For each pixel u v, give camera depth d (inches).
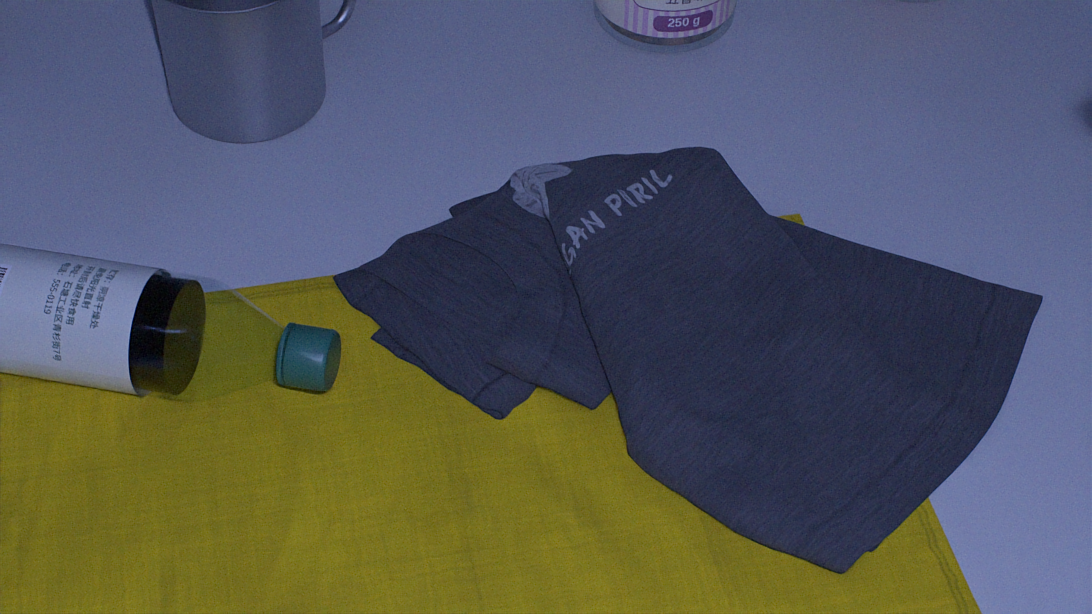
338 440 27.99
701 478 26.83
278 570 26.21
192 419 28.25
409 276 30.11
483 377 28.46
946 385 28.45
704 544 26.66
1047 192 32.42
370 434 28.08
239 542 26.55
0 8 35.92
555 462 27.74
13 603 25.73
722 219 29.81
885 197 32.27
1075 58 35.26
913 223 31.78
